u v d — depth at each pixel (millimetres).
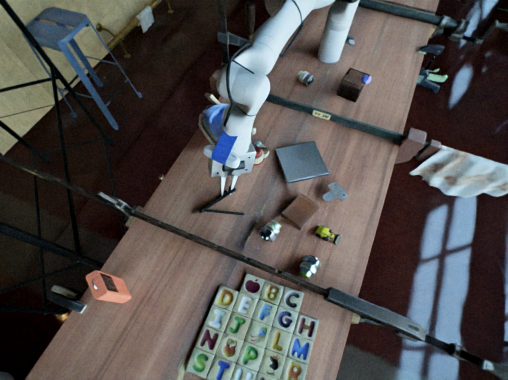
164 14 3056
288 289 768
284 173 922
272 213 877
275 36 591
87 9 2396
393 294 1781
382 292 1786
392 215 2022
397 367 1604
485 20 3049
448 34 1316
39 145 2273
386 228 1978
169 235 843
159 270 797
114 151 2252
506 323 1711
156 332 726
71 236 1935
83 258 1092
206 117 914
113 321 737
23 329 1677
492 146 2301
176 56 2758
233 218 869
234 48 2817
